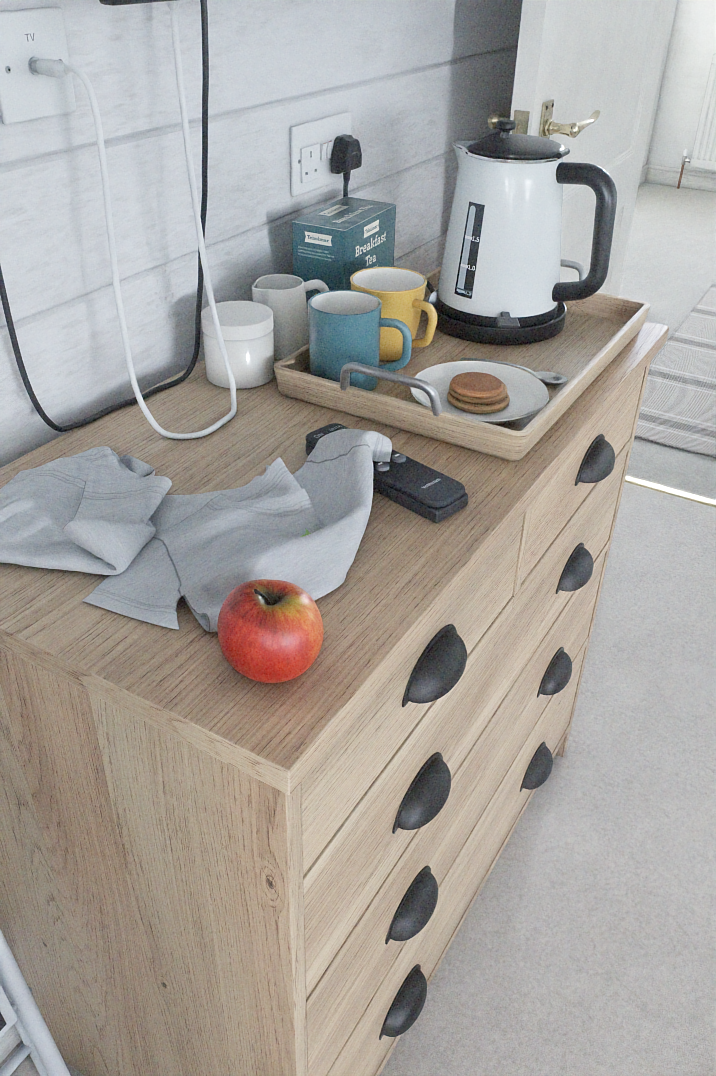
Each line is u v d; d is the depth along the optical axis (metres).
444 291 1.148
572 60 1.437
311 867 0.694
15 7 0.769
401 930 0.955
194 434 0.920
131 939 0.872
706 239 4.395
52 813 0.824
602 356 1.034
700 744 1.688
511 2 1.577
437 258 1.635
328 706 0.615
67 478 0.816
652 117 5.120
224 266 1.117
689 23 4.866
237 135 1.064
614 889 1.432
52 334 0.914
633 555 2.188
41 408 0.888
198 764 0.646
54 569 0.737
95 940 0.924
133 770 0.702
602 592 2.065
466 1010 1.269
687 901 1.416
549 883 1.438
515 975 1.312
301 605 0.608
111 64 0.874
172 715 0.608
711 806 1.570
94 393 0.991
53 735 0.745
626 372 1.081
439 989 1.293
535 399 0.976
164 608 0.689
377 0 1.226
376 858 0.836
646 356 1.135
